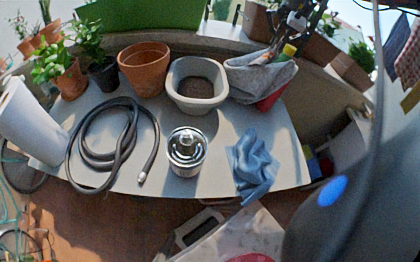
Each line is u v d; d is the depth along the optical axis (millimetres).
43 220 507
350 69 456
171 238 573
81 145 262
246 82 378
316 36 363
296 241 52
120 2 264
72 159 255
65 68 264
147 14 327
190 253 244
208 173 310
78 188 216
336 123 921
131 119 318
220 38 397
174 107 397
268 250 260
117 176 267
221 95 331
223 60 456
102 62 322
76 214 703
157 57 387
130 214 851
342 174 54
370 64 427
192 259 236
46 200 632
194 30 403
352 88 532
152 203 937
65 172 222
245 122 408
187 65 424
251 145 350
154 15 335
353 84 548
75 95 341
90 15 264
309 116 823
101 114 343
